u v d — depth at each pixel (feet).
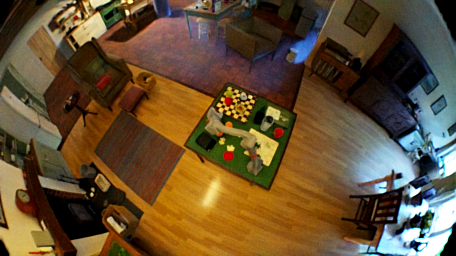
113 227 4.034
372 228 3.462
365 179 5.691
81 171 5.028
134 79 7.986
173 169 5.943
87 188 5.220
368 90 5.879
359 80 6.372
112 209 4.594
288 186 5.740
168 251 4.548
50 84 8.612
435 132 3.308
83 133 6.467
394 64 4.209
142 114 6.984
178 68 8.273
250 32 7.611
